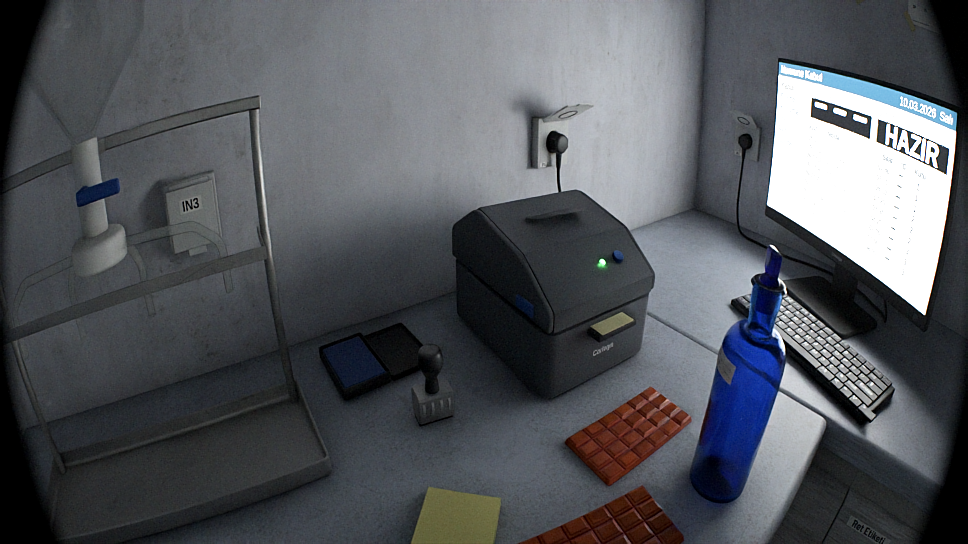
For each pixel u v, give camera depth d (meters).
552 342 0.535
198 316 0.559
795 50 0.898
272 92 0.552
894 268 0.538
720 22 1.073
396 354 0.650
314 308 0.675
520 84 0.798
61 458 0.338
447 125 0.734
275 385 0.534
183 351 0.553
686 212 1.249
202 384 0.557
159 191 0.483
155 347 0.522
